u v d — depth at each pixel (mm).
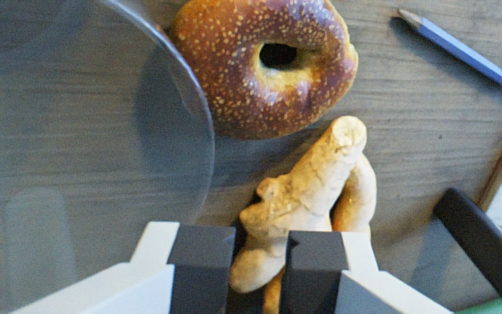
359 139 368
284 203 359
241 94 297
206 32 274
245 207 373
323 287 97
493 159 500
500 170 506
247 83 297
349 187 391
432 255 519
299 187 358
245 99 300
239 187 363
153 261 90
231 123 303
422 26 370
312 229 369
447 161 466
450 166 471
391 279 97
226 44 278
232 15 276
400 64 388
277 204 359
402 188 451
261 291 419
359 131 372
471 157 481
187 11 277
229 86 291
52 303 75
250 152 355
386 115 404
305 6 297
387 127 410
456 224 463
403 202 460
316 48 319
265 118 315
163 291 89
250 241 375
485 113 464
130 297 82
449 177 478
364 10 351
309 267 97
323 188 359
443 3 384
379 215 451
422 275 525
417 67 398
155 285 87
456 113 444
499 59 442
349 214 401
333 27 316
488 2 406
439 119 436
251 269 368
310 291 97
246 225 362
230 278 375
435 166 461
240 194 366
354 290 95
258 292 417
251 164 360
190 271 91
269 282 401
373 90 386
